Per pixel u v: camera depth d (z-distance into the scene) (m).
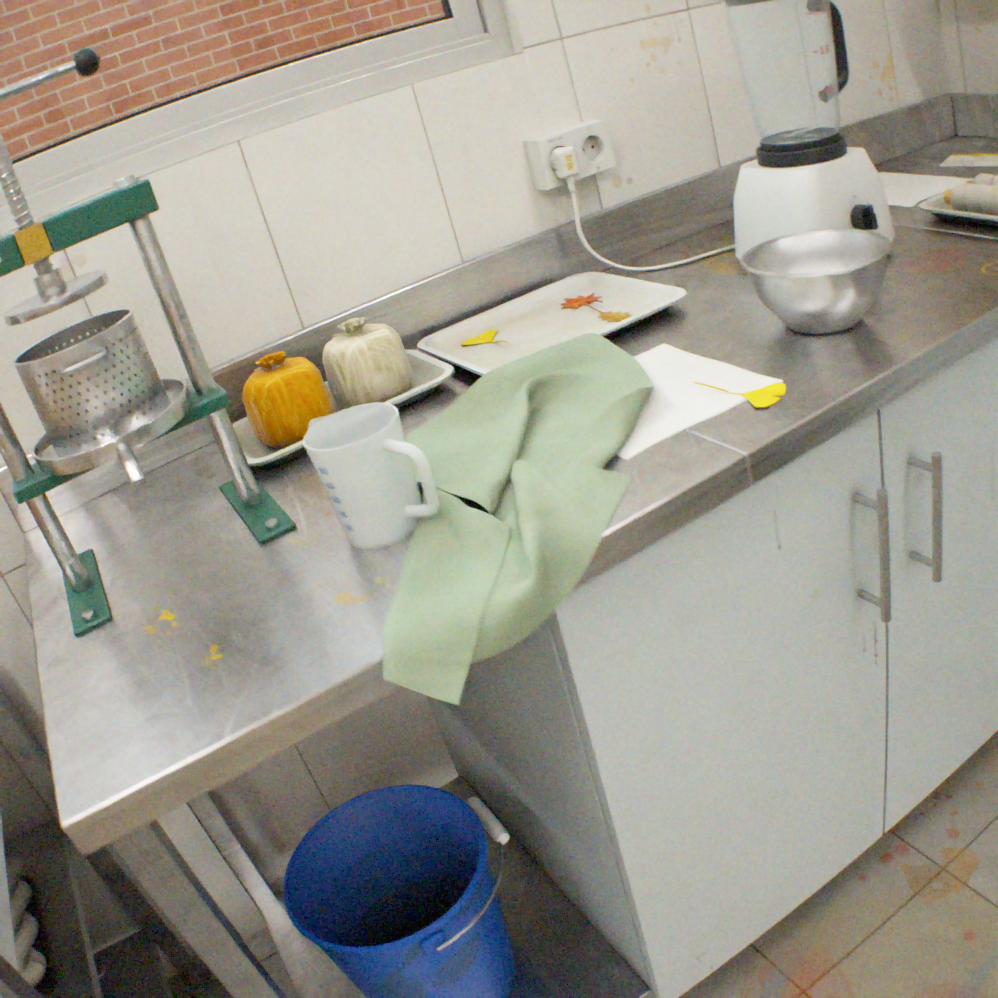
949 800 1.346
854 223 1.084
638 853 0.938
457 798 1.117
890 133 1.582
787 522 0.879
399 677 0.656
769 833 1.056
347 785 1.472
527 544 0.712
